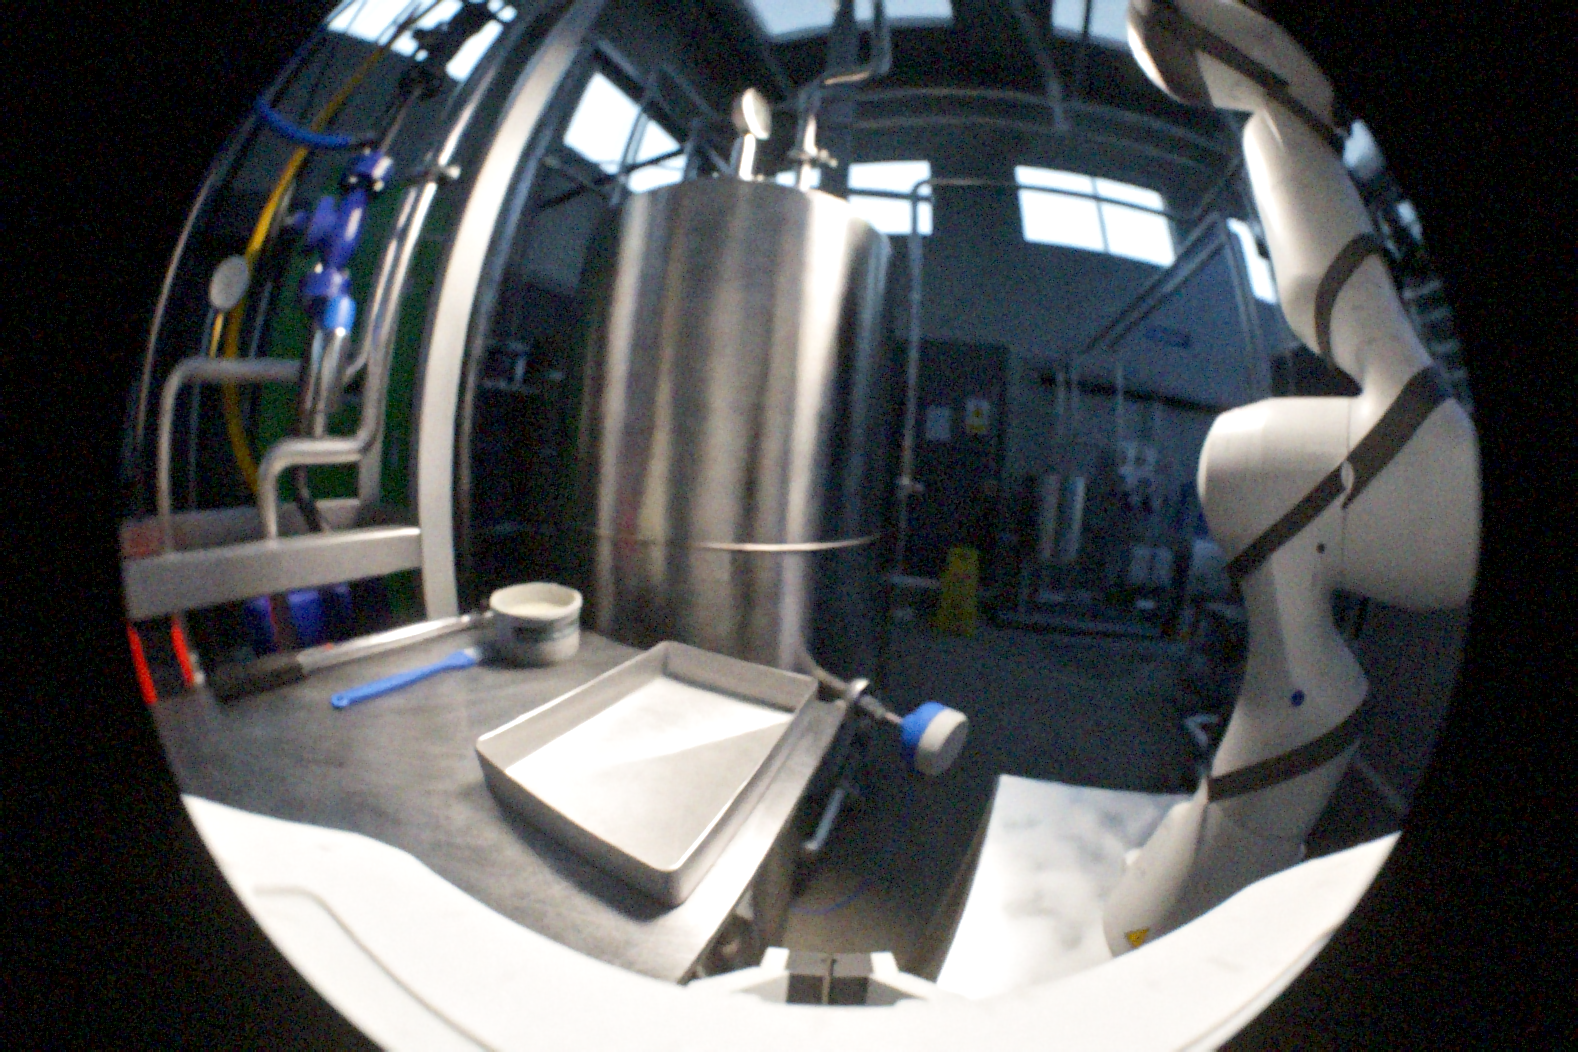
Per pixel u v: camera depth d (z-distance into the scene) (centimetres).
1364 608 47.9
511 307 222.8
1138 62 183.4
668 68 95.2
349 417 108.2
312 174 59.1
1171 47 7.5
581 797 20.1
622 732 28.0
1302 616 10.9
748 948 56.8
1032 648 265.8
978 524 376.2
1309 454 10.9
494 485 236.5
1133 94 239.9
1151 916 12.1
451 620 36.1
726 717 32.3
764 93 407.3
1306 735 8.3
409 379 134.9
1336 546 9.2
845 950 65.2
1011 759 145.7
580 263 279.2
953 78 327.4
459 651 32.4
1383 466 5.7
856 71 59.9
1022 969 14.1
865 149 376.5
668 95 299.9
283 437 77.2
